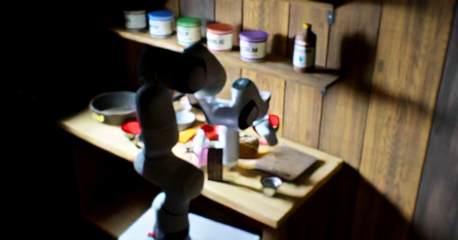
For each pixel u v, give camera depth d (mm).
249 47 2153
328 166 2176
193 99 2710
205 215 2687
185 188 1414
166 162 1465
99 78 3187
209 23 2455
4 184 3335
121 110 2671
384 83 1990
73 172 2705
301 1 1869
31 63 3458
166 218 1520
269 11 2215
